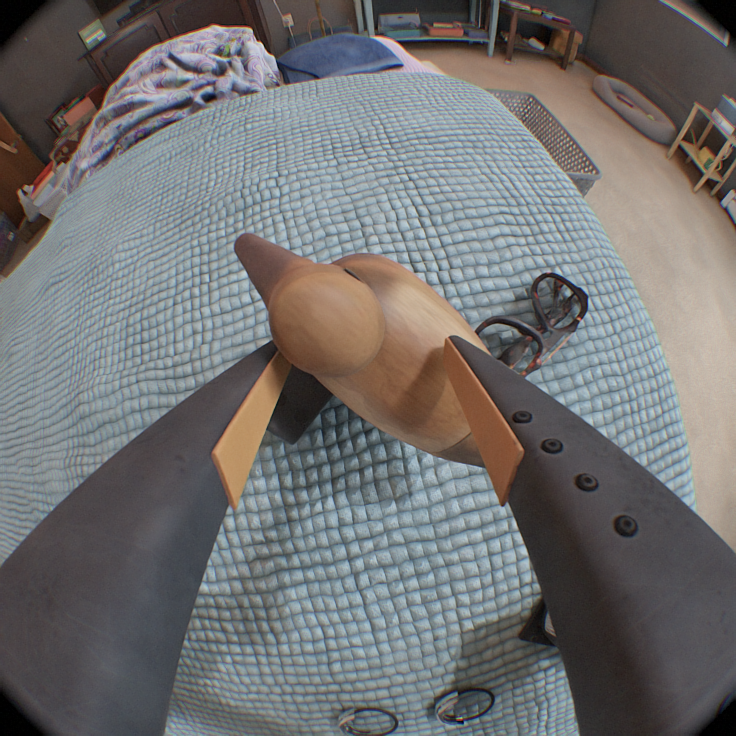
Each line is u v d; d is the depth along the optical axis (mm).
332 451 262
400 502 248
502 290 288
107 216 390
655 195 1084
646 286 954
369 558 237
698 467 744
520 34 1487
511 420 63
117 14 548
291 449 265
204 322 307
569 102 1331
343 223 322
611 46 1138
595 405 252
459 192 323
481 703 179
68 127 1103
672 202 1070
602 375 257
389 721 179
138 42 690
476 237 307
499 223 309
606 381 256
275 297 80
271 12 1176
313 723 181
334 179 342
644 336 262
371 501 250
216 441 58
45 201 1135
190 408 66
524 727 155
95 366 307
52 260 393
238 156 380
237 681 201
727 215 1042
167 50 381
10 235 1469
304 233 322
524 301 283
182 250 338
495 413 66
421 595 223
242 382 79
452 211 316
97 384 289
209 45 408
